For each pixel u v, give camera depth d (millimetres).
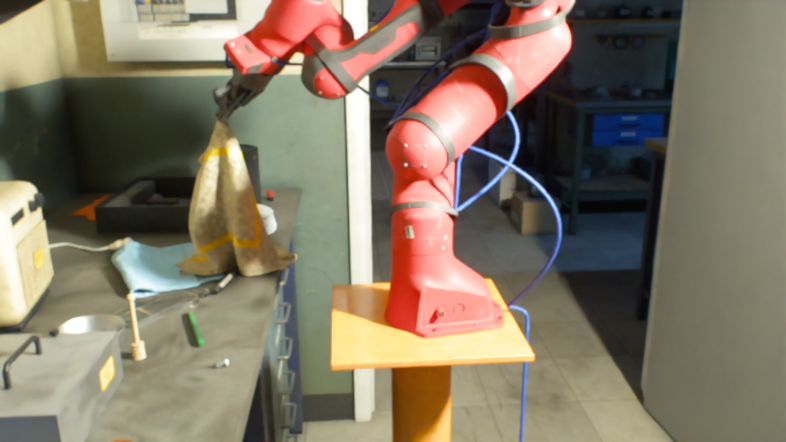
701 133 2015
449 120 1086
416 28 1149
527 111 5405
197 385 1002
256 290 1344
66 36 1961
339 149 2110
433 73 9088
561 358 2804
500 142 7440
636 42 4628
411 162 1065
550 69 1099
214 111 2051
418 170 1072
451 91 1101
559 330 3050
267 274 1426
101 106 2025
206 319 1218
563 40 1071
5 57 1663
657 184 2956
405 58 8751
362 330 1224
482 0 8856
